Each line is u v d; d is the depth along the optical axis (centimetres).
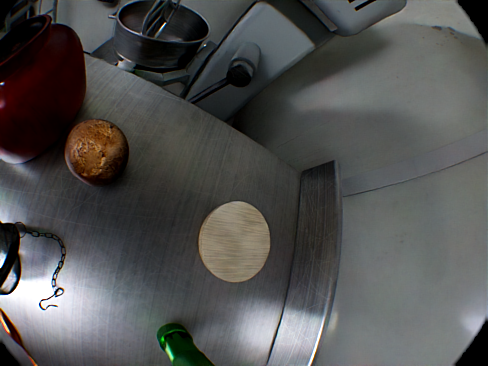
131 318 9.2
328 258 16.1
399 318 8.8
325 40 22.7
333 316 15.6
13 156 5.2
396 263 12.6
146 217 12.4
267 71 32.4
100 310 8.1
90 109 11.1
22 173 6.5
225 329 13.1
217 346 12.0
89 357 5.3
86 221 9.6
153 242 12.2
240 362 12.4
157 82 35.2
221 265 14.0
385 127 19.4
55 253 7.3
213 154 17.4
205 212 15.4
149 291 10.9
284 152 38.7
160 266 12.0
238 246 15.4
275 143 43.2
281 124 44.3
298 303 16.1
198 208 15.1
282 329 15.6
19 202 6.0
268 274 17.5
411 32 13.7
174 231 13.4
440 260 7.9
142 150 13.4
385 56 20.6
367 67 24.6
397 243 13.5
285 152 38.4
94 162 8.6
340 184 19.5
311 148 32.0
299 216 22.1
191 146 16.2
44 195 7.7
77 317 6.6
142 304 10.2
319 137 31.2
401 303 9.7
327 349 13.1
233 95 40.5
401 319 8.5
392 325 9.0
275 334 15.9
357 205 20.2
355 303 14.3
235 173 18.3
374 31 23.4
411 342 5.6
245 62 23.5
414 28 12.6
